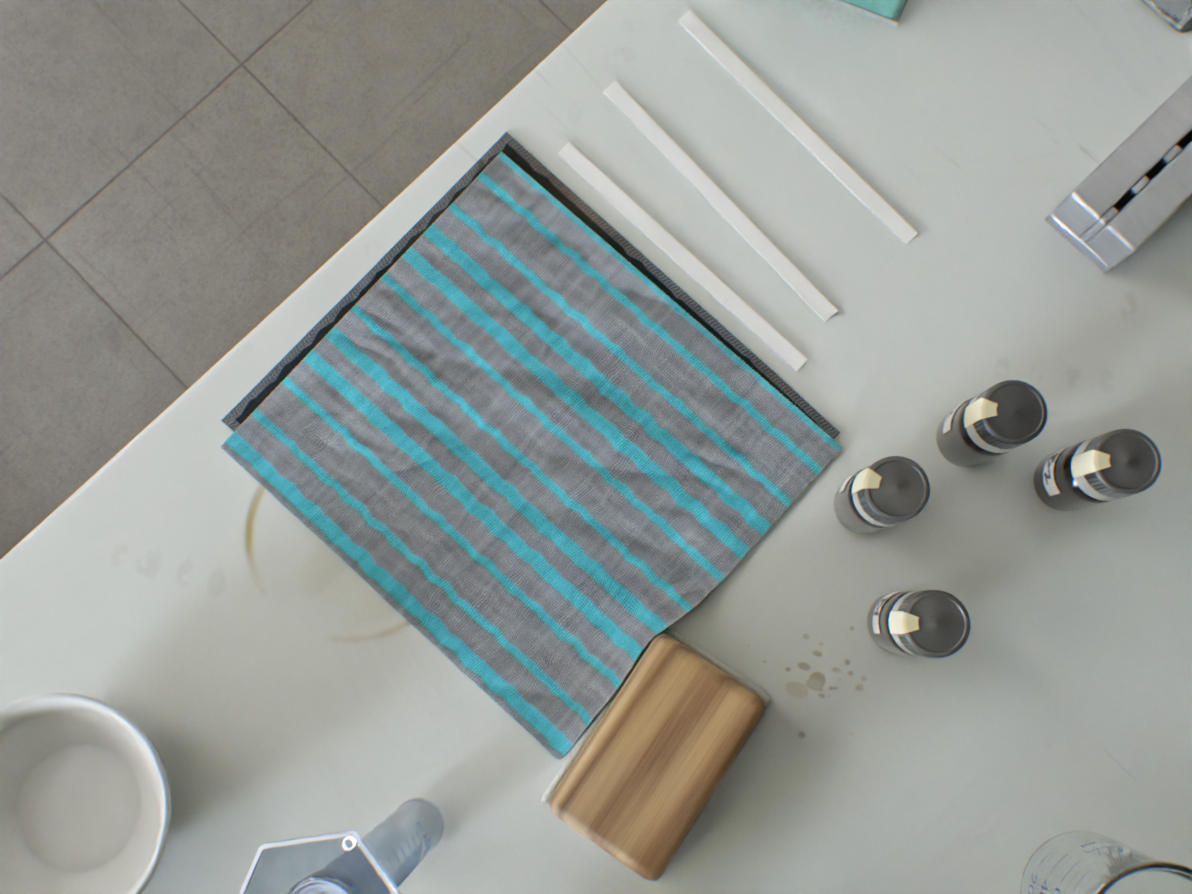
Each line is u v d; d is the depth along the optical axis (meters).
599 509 0.472
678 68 0.499
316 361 0.483
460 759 0.462
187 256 1.431
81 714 0.453
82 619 0.472
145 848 0.448
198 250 1.431
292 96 1.456
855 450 0.475
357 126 1.449
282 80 1.459
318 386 0.481
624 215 0.491
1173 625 0.463
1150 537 0.468
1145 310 0.481
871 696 0.462
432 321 0.484
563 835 0.457
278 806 0.461
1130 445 0.411
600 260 0.486
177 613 0.472
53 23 1.475
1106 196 0.456
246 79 1.460
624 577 0.468
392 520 0.472
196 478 0.479
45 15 1.477
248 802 0.461
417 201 0.493
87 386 1.411
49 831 0.458
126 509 0.478
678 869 0.454
